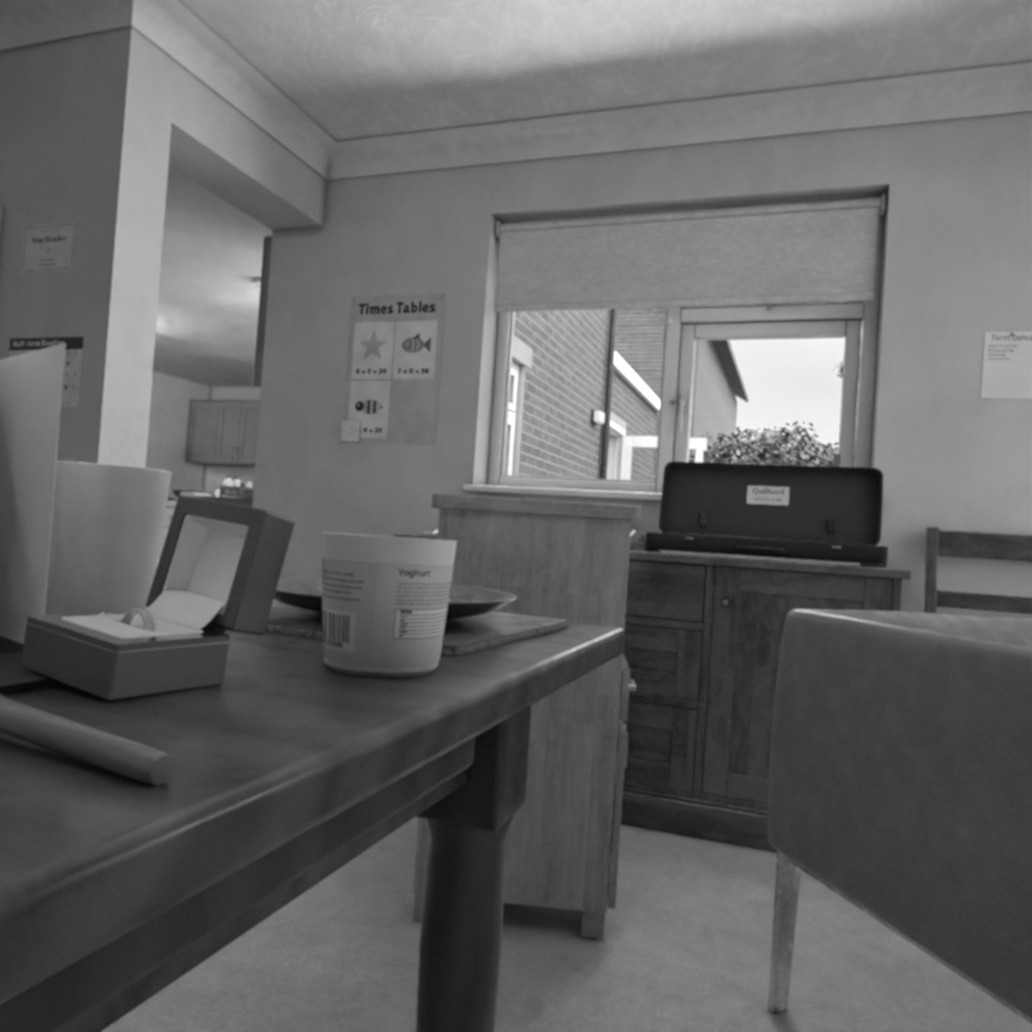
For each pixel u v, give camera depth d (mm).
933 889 1092
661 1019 1405
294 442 3359
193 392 9285
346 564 394
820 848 1317
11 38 2529
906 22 2295
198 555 392
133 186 2419
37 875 163
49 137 2471
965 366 2546
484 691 390
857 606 2197
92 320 2383
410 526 3166
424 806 541
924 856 1109
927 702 1126
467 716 367
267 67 2739
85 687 316
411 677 403
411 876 1916
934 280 2585
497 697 403
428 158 3191
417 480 3164
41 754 240
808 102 2692
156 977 315
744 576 2291
